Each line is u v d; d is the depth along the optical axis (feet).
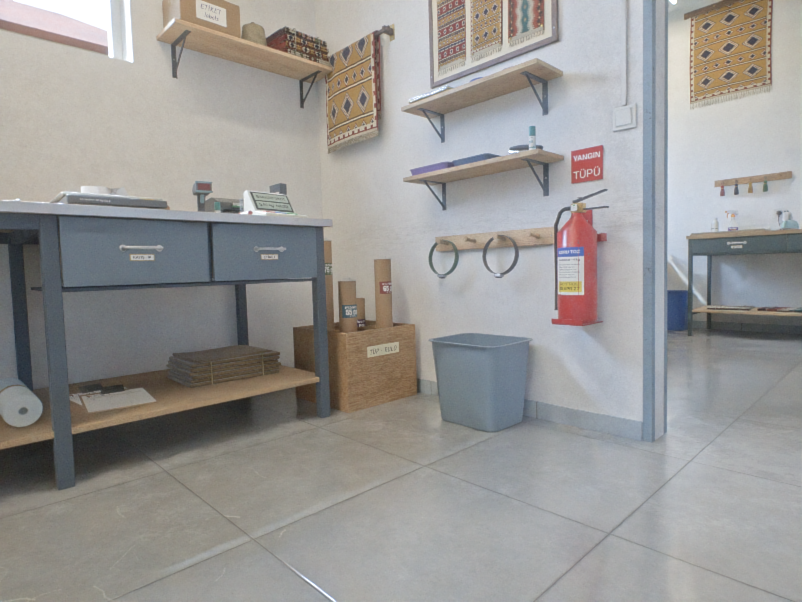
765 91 13.894
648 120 5.584
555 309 6.213
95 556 3.749
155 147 7.962
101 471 5.388
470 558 3.585
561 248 5.911
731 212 14.415
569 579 3.314
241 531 4.051
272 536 3.961
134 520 4.285
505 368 6.266
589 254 5.782
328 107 9.525
